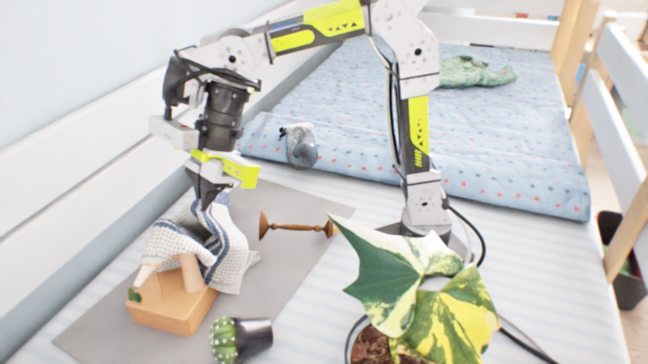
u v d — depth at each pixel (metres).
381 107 1.285
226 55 0.542
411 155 0.642
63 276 0.775
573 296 0.700
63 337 0.642
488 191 0.898
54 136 0.653
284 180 0.996
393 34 0.533
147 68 0.875
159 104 0.866
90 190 0.741
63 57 0.689
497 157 0.995
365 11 0.520
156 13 0.867
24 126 0.649
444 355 0.412
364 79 1.478
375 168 0.976
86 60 0.732
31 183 0.631
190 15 0.970
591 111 1.122
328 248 0.805
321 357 0.615
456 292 0.434
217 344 0.576
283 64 1.390
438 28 1.835
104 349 0.625
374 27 0.527
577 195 0.868
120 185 0.807
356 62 1.627
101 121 0.734
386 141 1.063
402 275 0.431
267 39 0.531
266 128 1.124
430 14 1.815
